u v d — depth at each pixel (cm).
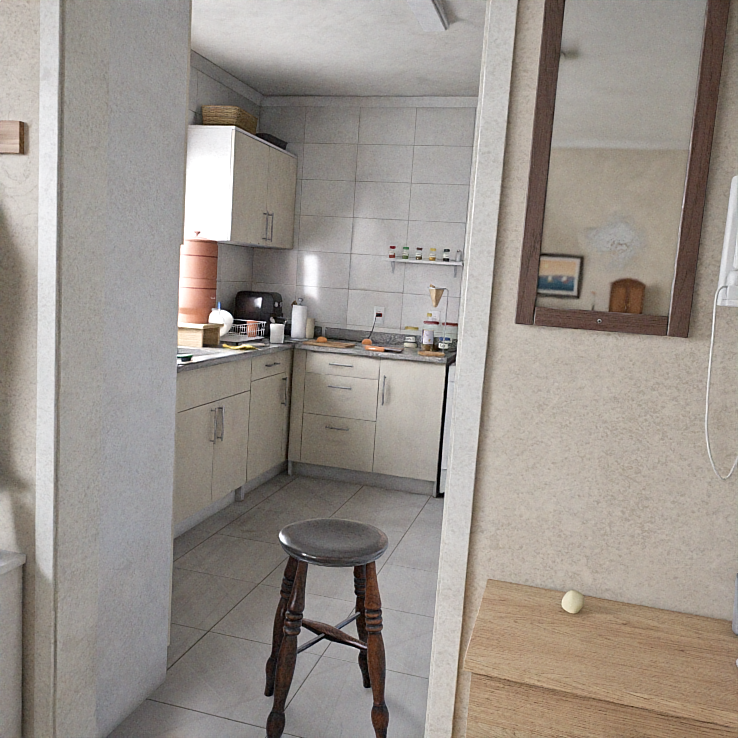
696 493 128.9
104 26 165.1
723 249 122.4
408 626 283.7
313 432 469.0
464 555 140.6
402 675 248.3
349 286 511.4
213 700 226.7
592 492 133.8
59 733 175.3
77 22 156.5
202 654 253.0
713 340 120.1
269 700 228.7
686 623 126.0
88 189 165.5
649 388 129.2
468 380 136.7
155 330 209.1
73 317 164.9
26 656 174.2
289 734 212.9
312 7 332.3
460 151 480.7
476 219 133.1
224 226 423.5
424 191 490.0
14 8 156.1
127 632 210.9
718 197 122.9
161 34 197.2
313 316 521.2
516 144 130.9
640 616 127.5
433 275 494.4
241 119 429.7
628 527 132.7
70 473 169.5
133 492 206.5
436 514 422.0
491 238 132.8
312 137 507.2
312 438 469.6
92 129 164.7
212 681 237.0
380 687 205.9
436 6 312.9
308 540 207.3
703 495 128.6
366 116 495.3
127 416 199.8
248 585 310.2
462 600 141.7
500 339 135.4
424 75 430.2
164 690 230.2
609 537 133.8
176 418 225.9
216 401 372.5
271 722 199.1
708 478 128.1
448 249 481.5
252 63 430.2
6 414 168.2
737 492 127.0
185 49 209.4
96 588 184.0
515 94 130.0
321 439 468.0
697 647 117.6
